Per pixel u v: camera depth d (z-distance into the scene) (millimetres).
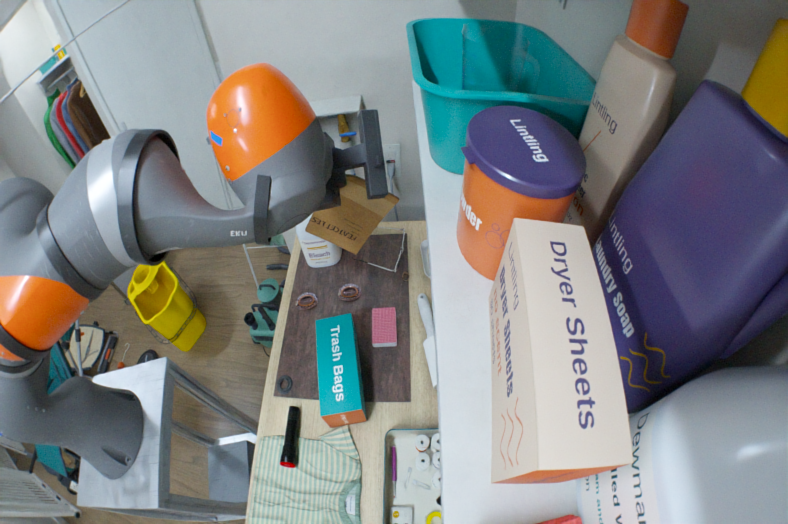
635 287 202
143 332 1923
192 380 860
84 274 228
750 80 82
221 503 804
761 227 87
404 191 1042
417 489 562
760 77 74
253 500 560
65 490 1227
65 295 215
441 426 258
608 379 157
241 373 1710
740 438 74
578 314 184
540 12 474
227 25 627
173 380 759
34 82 1355
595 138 267
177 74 1435
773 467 54
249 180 292
